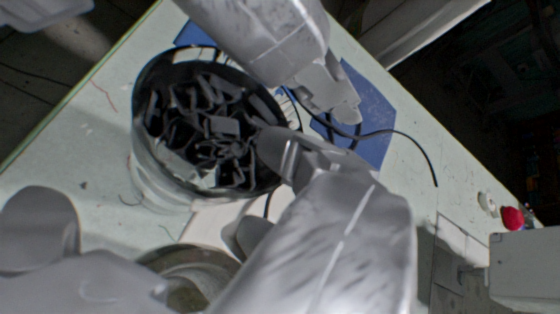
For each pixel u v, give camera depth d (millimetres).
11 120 737
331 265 53
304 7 97
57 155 218
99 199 228
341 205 71
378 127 485
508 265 431
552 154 2836
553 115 3051
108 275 67
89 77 242
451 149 642
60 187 215
